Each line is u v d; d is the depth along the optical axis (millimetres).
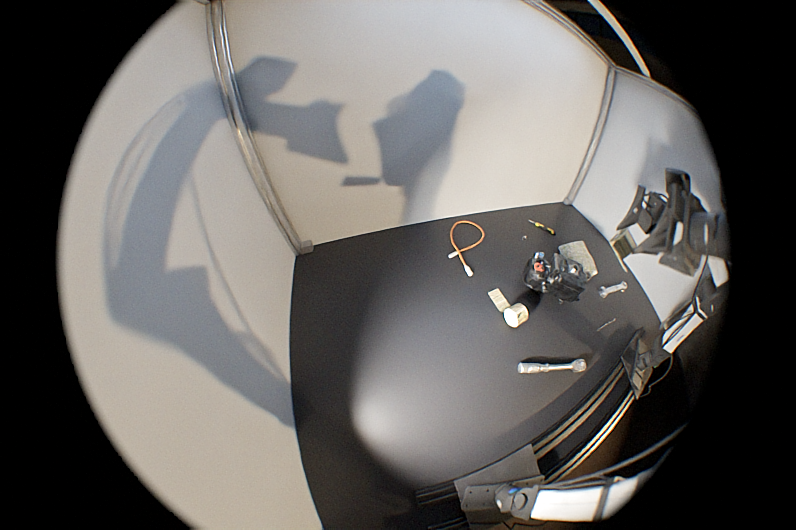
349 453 296
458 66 352
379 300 570
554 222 777
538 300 523
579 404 274
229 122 295
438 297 566
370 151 522
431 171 621
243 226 382
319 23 203
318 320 533
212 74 174
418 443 312
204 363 177
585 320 445
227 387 202
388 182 619
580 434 220
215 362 201
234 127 311
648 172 308
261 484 126
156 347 100
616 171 507
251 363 293
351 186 596
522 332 465
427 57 327
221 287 272
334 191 593
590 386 303
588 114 451
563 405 299
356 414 364
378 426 344
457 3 183
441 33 269
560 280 429
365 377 426
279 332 450
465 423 333
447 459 277
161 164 127
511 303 530
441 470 259
